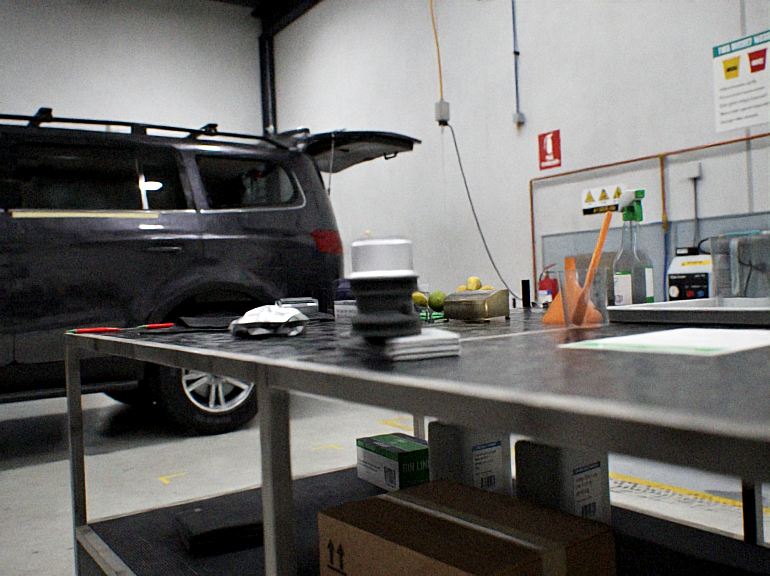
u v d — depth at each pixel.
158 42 9.166
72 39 8.581
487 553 0.987
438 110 4.958
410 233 7.552
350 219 8.497
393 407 0.684
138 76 9.013
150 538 1.763
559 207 5.897
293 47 9.468
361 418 4.954
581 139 5.687
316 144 6.207
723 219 4.758
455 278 6.994
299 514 1.899
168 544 1.714
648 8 5.155
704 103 4.838
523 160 6.203
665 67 5.064
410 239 7.556
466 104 6.767
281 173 9.887
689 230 4.960
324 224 5.132
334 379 0.771
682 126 4.975
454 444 1.834
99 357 4.212
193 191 4.616
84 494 1.895
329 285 5.088
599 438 0.488
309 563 1.558
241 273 4.672
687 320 1.208
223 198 6.457
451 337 0.879
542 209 6.048
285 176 9.794
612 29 5.411
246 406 4.703
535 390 0.584
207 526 1.705
